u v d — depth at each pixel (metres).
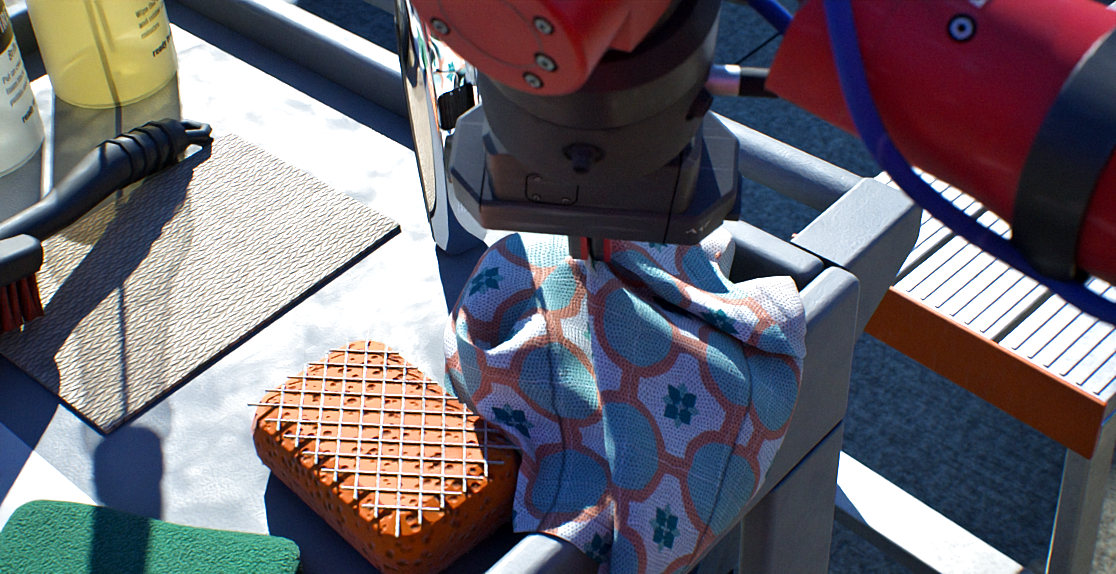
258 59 1.030
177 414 0.773
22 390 0.793
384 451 0.691
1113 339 1.221
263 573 0.669
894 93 0.424
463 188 0.625
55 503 0.708
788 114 2.355
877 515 1.426
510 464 0.686
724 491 0.702
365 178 0.919
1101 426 1.184
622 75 0.497
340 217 0.887
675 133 0.544
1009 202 0.428
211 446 0.755
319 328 0.817
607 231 0.629
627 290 0.700
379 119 0.967
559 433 0.698
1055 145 0.408
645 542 0.667
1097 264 0.426
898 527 1.414
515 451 0.696
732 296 0.737
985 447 1.807
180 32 1.063
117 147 0.884
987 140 0.419
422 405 0.711
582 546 0.662
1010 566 1.373
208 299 0.837
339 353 0.745
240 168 0.930
